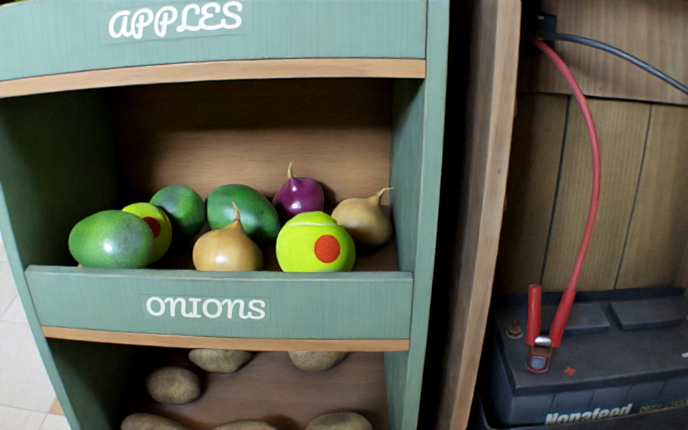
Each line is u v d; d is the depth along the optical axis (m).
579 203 0.788
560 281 0.847
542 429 0.578
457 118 0.568
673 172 0.766
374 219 0.635
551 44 0.643
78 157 0.614
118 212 0.515
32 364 0.880
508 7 0.395
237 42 0.397
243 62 0.404
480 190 0.474
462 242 0.550
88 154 0.642
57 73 0.403
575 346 0.634
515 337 0.652
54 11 0.380
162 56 0.400
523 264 0.833
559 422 0.608
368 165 0.744
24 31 0.385
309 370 0.819
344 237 0.513
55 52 0.395
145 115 0.710
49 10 0.379
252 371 0.834
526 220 0.800
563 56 0.674
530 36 0.566
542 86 0.693
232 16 0.388
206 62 0.404
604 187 0.776
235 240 0.560
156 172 0.746
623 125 0.734
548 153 0.754
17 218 0.476
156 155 0.735
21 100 0.474
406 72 0.408
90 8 0.381
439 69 0.407
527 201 0.787
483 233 0.479
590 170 0.765
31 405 0.790
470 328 0.523
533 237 0.812
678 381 0.591
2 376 0.841
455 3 0.553
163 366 0.835
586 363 0.604
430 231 0.466
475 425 0.629
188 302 0.497
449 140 0.616
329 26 0.393
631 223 0.805
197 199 0.637
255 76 0.409
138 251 0.502
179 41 0.396
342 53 0.402
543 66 0.681
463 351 0.536
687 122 0.730
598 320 0.657
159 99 0.701
